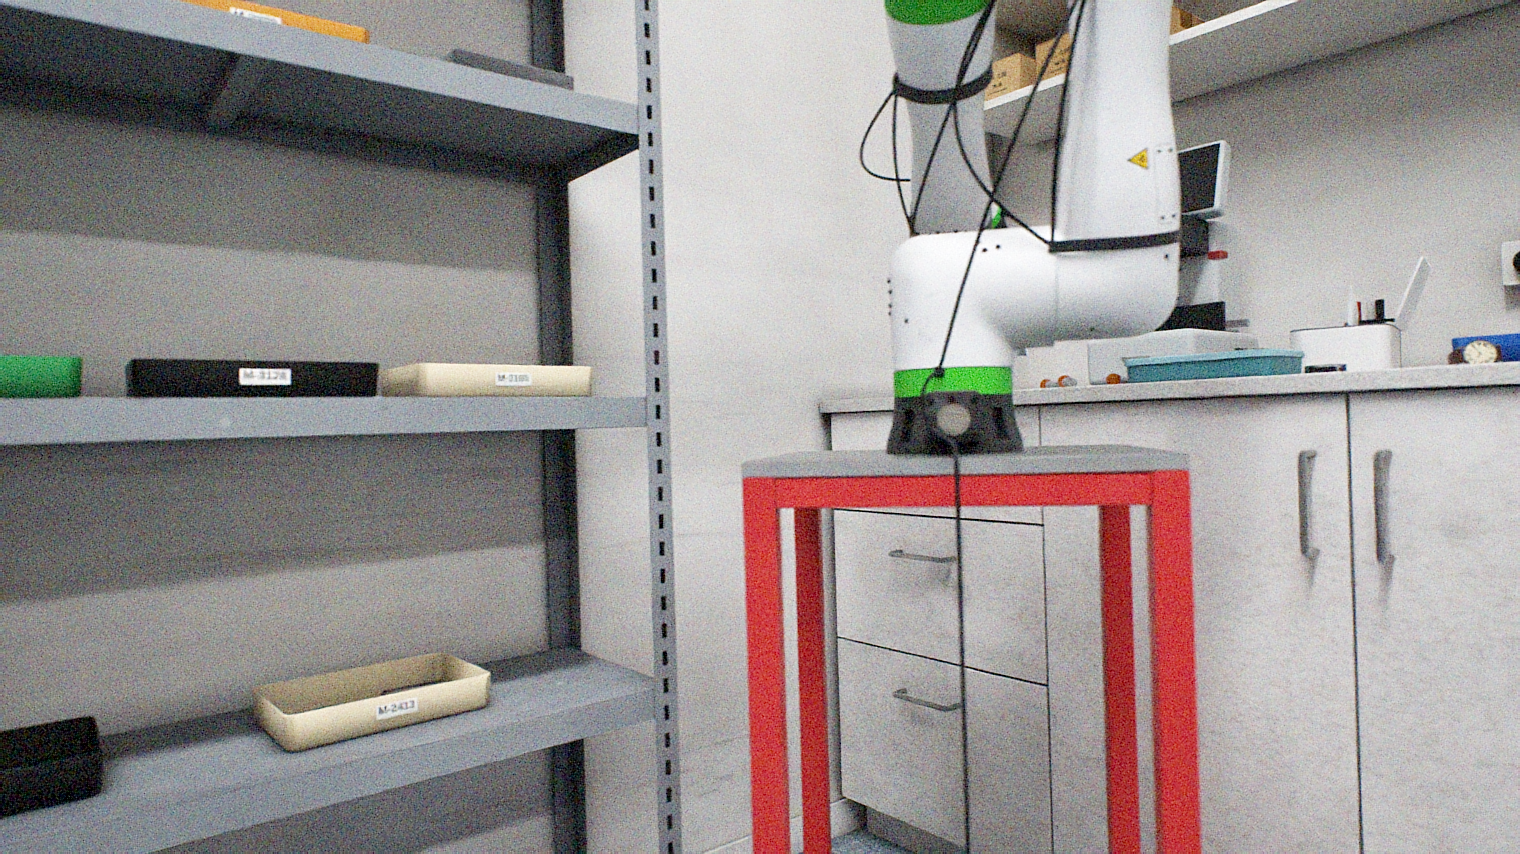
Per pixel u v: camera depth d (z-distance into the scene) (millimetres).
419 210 1398
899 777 1765
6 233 1090
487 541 1454
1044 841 1515
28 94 1095
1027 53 2167
